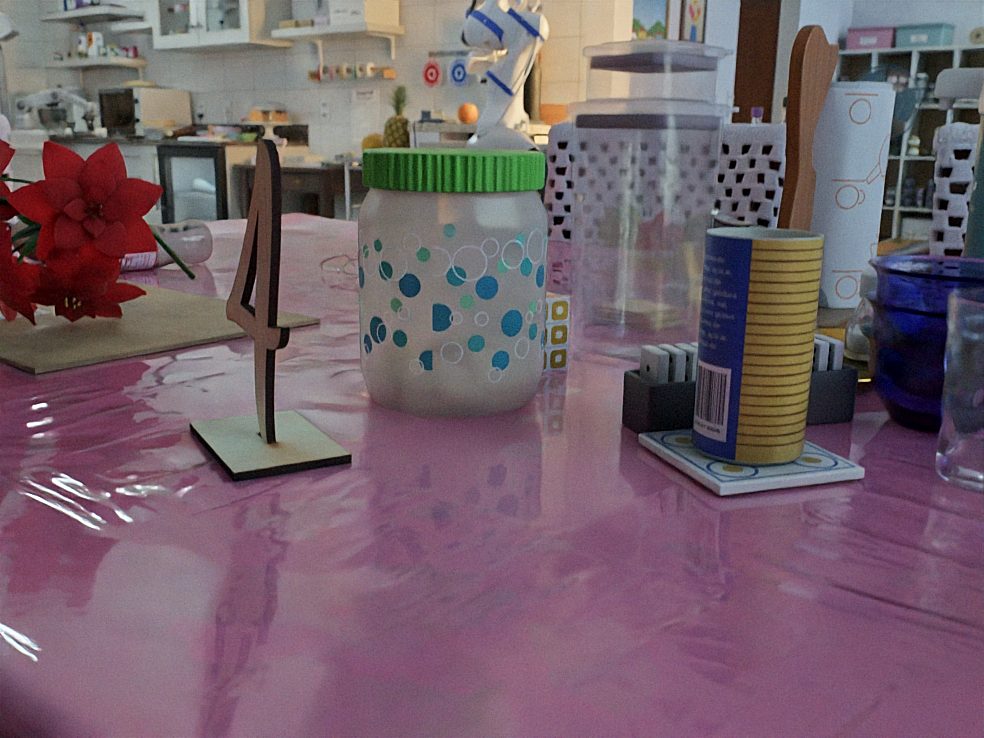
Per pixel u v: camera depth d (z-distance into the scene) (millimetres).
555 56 4446
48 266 814
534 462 535
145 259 1228
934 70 7334
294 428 569
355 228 1744
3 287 773
